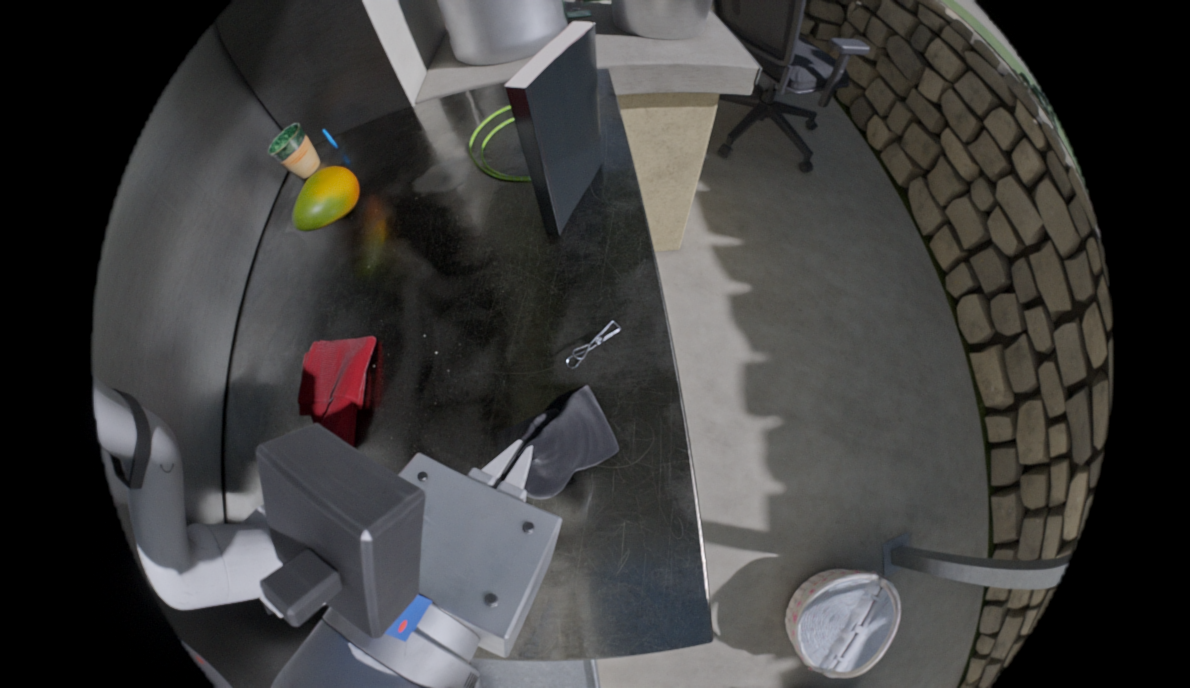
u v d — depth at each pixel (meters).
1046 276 0.614
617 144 0.481
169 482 0.122
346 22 0.330
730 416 1.120
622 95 0.661
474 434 0.364
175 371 0.277
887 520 0.972
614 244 0.426
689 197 1.019
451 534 0.151
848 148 1.500
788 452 1.074
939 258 1.248
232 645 0.142
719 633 0.906
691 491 0.340
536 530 0.166
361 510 0.060
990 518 0.928
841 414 1.101
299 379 0.389
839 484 1.029
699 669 0.867
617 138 0.485
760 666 0.852
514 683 0.397
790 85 1.025
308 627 0.273
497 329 0.398
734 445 1.091
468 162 0.483
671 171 0.907
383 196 0.475
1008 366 0.888
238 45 0.225
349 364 0.364
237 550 0.183
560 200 0.393
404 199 0.469
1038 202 0.567
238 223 0.411
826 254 1.293
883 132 1.382
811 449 1.072
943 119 0.973
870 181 1.426
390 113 0.551
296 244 0.462
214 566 0.144
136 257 0.175
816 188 1.402
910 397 1.101
